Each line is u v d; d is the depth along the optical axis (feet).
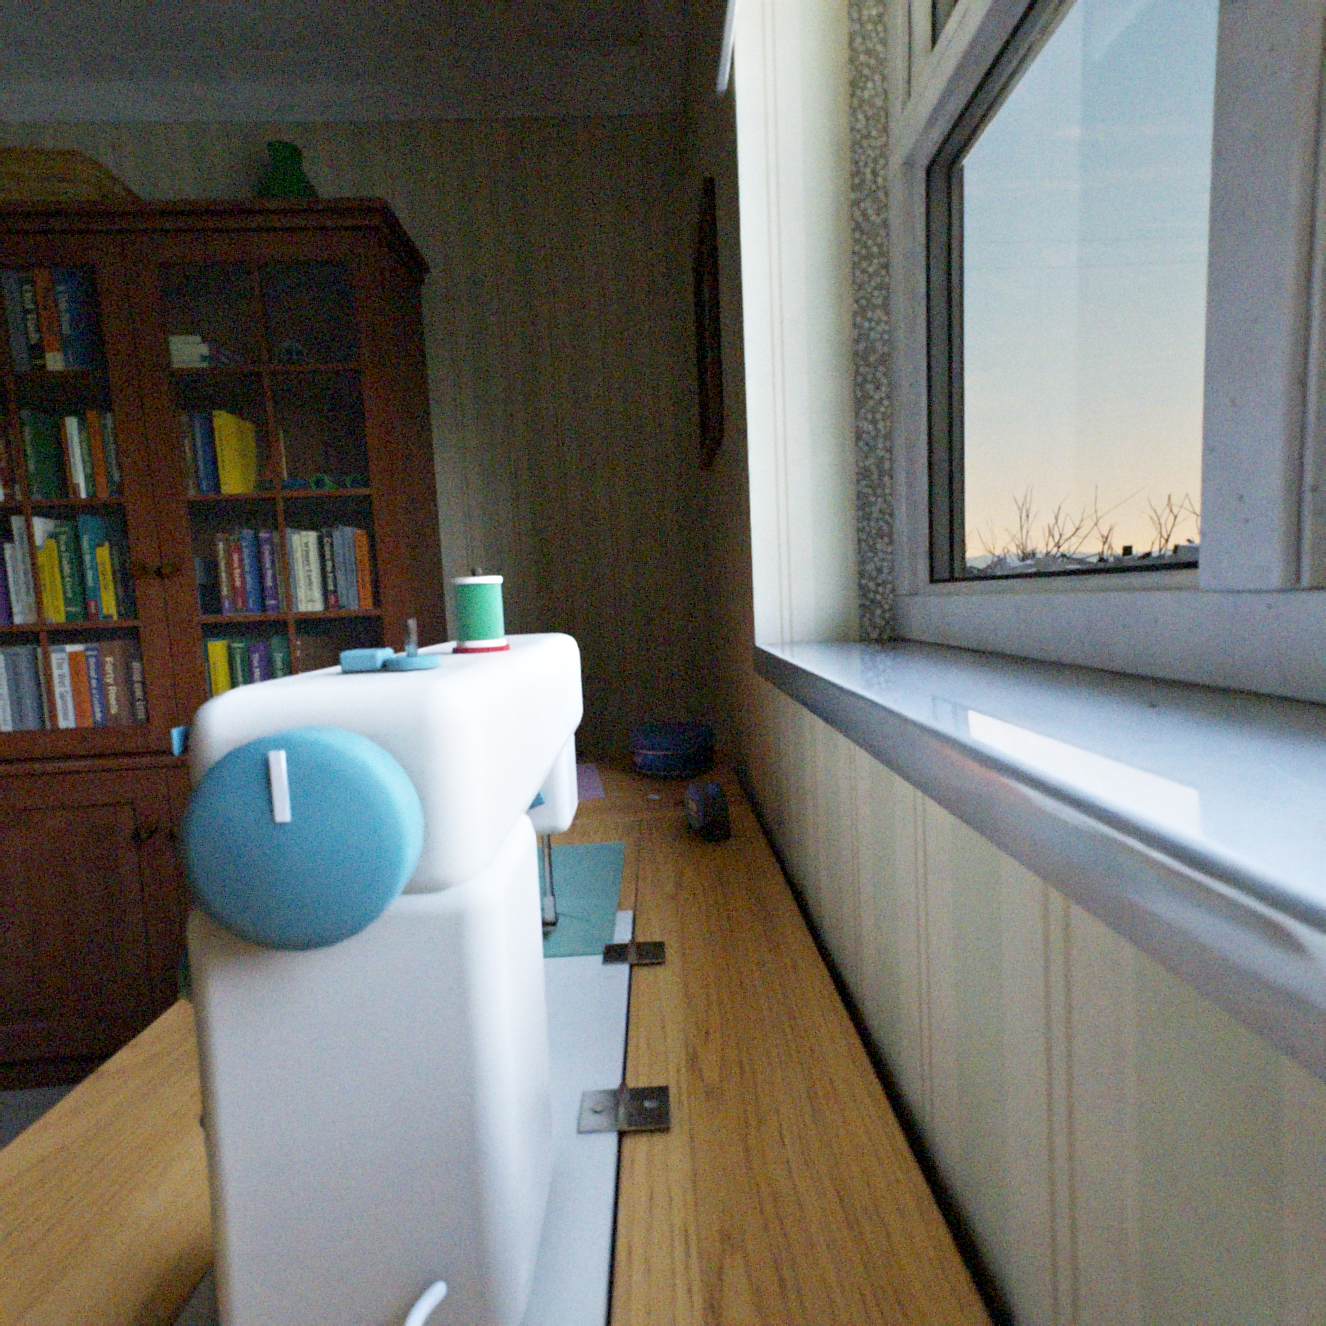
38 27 5.393
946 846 1.178
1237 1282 0.620
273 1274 0.903
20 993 5.310
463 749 0.876
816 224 3.156
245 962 0.870
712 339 4.138
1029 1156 0.963
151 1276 1.101
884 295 3.189
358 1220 0.900
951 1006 1.196
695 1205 1.162
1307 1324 0.556
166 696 5.342
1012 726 1.152
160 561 5.270
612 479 6.280
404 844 0.784
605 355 6.194
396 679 0.910
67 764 5.165
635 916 2.214
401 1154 0.895
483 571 6.313
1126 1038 0.742
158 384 5.164
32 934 5.278
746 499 3.376
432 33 5.510
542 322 6.157
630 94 5.986
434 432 6.206
